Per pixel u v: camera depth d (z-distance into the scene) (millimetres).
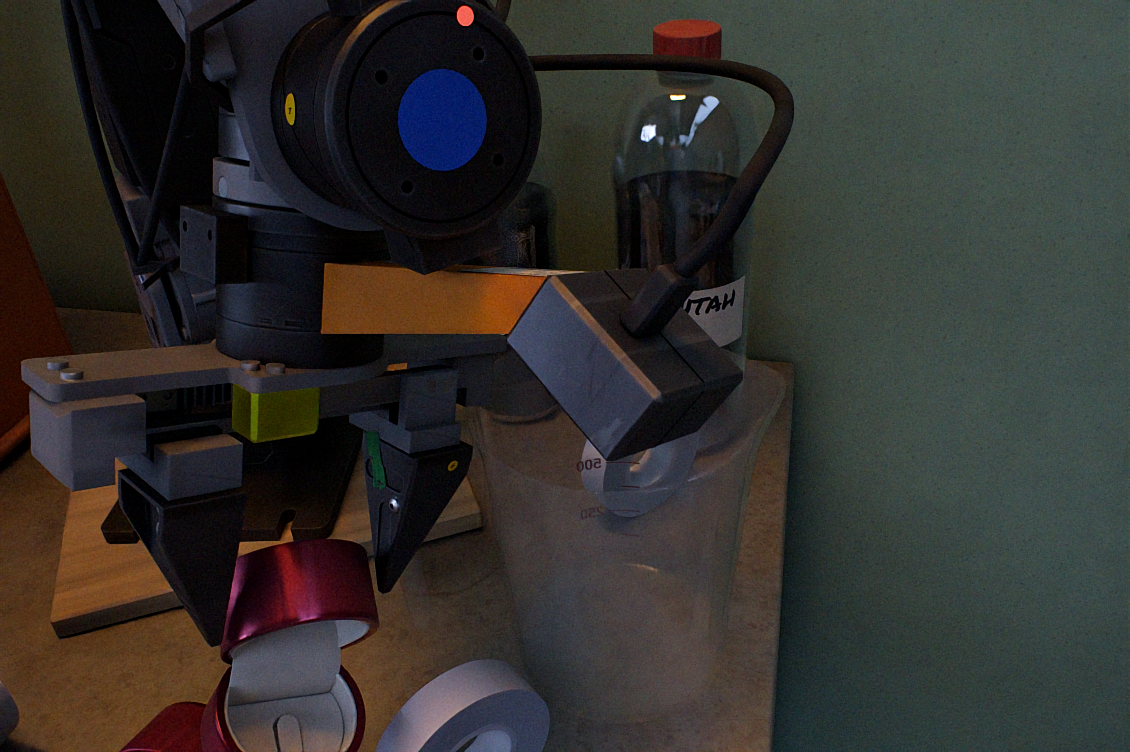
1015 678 795
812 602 799
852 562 764
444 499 355
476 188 237
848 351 659
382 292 273
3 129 716
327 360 298
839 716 870
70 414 252
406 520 347
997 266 602
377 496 354
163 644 486
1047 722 815
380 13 212
